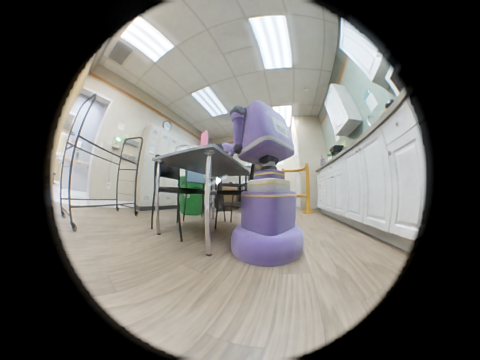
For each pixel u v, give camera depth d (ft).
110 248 1.142
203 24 2.006
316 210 7.749
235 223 5.436
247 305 0.866
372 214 1.596
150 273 1.128
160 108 7.875
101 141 3.451
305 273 1.367
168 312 0.518
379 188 1.418
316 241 2.589
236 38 3.174
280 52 3.837
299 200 9.985
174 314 0.523
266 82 6.515
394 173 0.847
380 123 1.054
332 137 7.166
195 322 0.495
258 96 8.101
